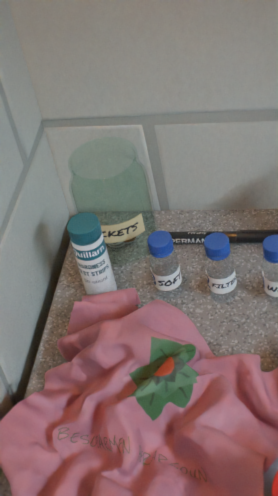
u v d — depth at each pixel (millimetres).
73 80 942
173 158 999
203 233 980
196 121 958
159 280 913
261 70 898
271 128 948
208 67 905
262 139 961
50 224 1015
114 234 941
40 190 981
